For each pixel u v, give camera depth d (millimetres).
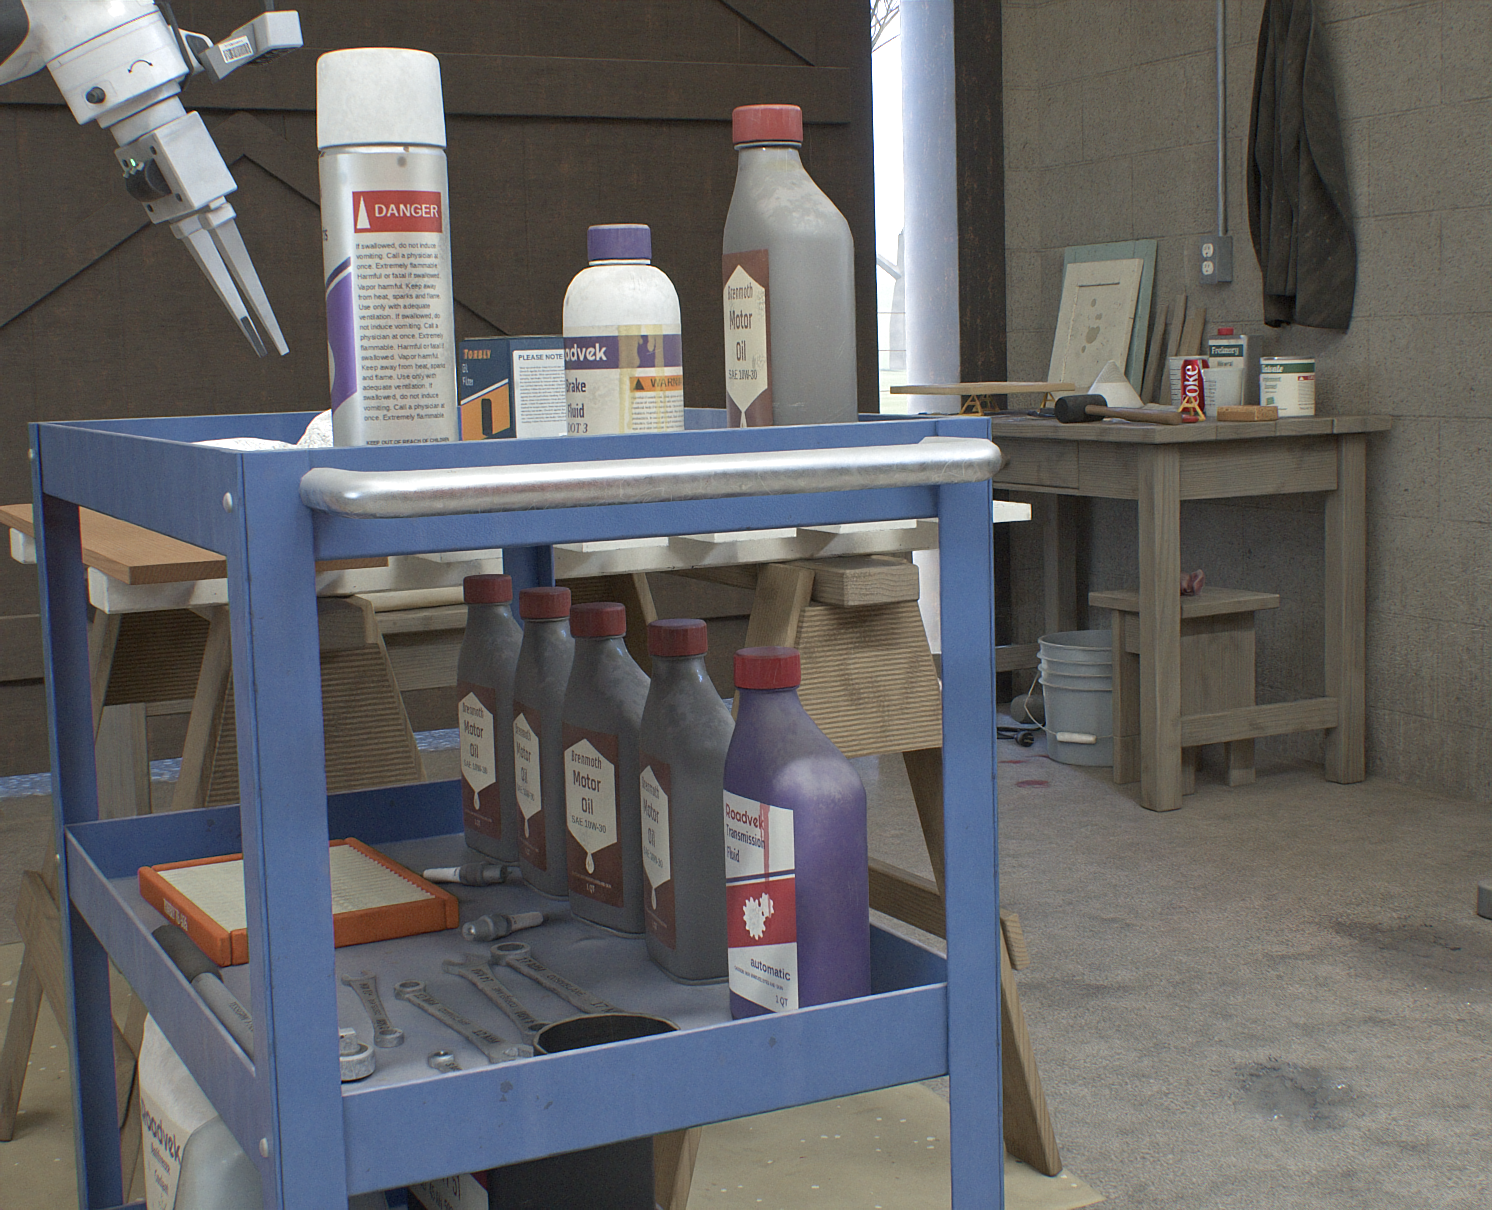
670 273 5339
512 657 1718
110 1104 1732
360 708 1977
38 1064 2864
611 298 1130
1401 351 4311
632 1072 1125
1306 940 3280
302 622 1022
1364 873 3675
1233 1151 2442
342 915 1497
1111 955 3230
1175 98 4906
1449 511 4225
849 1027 1182
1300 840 3927
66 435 1507
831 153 5510
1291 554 4660
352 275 1072
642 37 5251
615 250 1141
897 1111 2594
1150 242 4995
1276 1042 2813
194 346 4834
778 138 1218
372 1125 1063
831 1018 1177
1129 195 5090
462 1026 1301
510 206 5138
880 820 4191
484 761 1730
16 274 4630
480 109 5045
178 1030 1277
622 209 5267
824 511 1147
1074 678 4638
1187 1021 2909
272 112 4867
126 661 2675
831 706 2178
